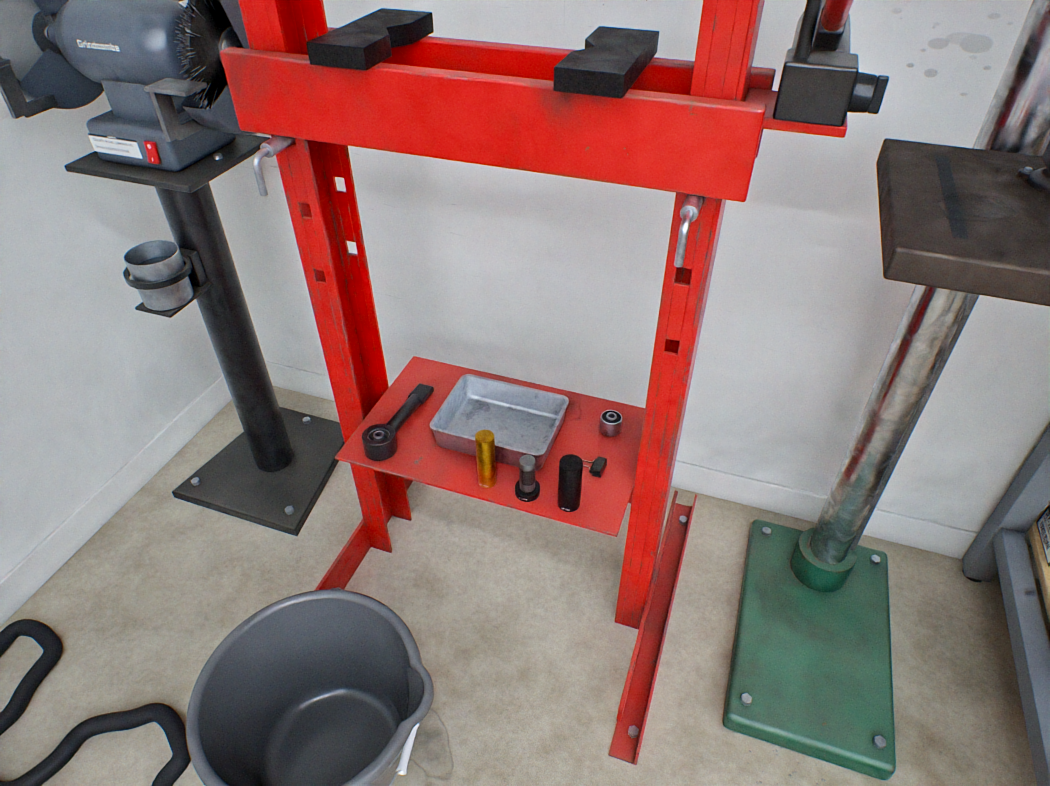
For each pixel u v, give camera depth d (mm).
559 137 787
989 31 944
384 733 1235
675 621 1405
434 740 1230
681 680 1312
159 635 1385
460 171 1354
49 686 1306
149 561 1519
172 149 1113
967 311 1002
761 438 1508
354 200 1088
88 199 1392
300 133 901
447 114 816
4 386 1310
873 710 1217
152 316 1611
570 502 1086
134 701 1284
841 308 1263
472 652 1356
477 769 1193
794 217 1190
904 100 1028
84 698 1288
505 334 1572
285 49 864
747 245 1250
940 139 1044
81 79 1195
